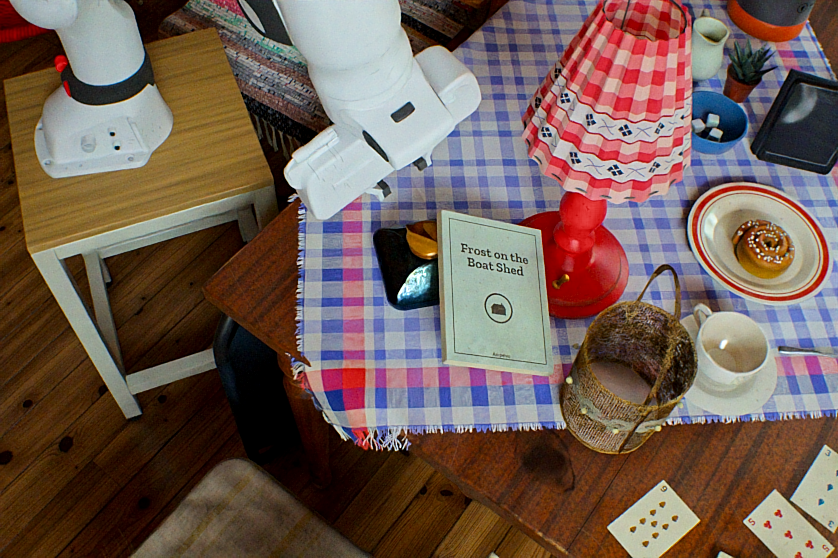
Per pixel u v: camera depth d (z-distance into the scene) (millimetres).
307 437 1413
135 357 1785
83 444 1670
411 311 1011
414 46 1657
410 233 988
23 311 1834
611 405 830
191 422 1710
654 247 1082
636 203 1121
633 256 1071
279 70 1602
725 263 1066
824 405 966
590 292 1009
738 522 884
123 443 1676
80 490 1617
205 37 1451
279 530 1152
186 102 1361
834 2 1400
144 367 1774
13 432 1675
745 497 900
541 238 1024
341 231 1072
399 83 673
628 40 711
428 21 1703
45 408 1709
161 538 1147
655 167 798
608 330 915
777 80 1275
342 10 579
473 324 933
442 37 1681
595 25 734
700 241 1071
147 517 1596
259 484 1195
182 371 1625
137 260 1924
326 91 669
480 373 969
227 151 1306
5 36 1780
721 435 940
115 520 1589
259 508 1176
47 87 1370
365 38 608
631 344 938
